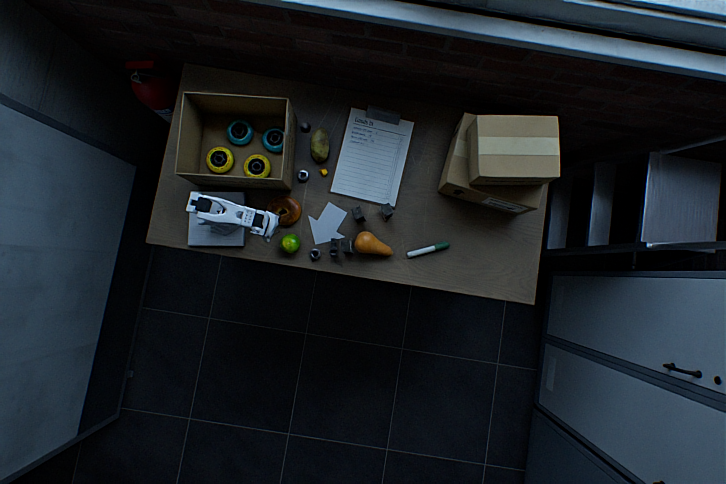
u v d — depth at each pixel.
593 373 1.517
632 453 1.253
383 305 1.998
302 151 1.244
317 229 1.221
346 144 1.245
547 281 2.032
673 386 1.139
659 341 1.217
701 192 1.285
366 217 1.230
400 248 1.224
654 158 1.293
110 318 1.714
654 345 1.235
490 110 1.392
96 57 1.468
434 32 0.946
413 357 1.978
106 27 1.239
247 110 1.199
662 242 1.268
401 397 1.958
